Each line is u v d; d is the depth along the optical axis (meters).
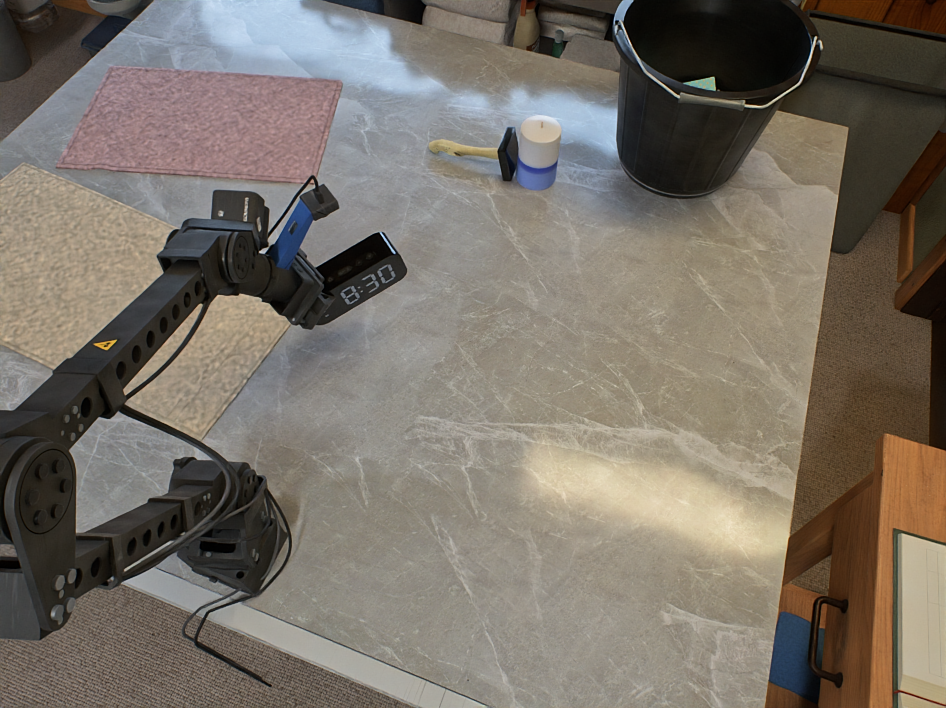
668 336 1.148
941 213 2.081
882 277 2.222
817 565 1.739
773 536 0.975
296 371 1.103
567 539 0.968
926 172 2.215
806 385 1.103
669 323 1.162
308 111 1.419
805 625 1.362
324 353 1.121
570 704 0.860
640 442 1.047
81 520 0.972
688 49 1.315
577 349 1.132
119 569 0.578
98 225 1.251
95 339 0.589
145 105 1.420
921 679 0.795
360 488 1.002
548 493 1.002
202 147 1.359
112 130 1.378
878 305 2.164
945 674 0.799
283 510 0.983
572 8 1.880
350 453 1.031
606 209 1.296
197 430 1.043
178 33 1.553
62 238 1.234
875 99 1.820
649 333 1.151
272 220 1.269
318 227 1.262
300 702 1.561
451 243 1.247
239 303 1.166
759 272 1.222
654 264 1.228
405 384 1.093
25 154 1.347
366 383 1.093
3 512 0.425
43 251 1.218
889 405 1.980
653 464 1.029
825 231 1.274
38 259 1.208
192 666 1.596
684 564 0.952
